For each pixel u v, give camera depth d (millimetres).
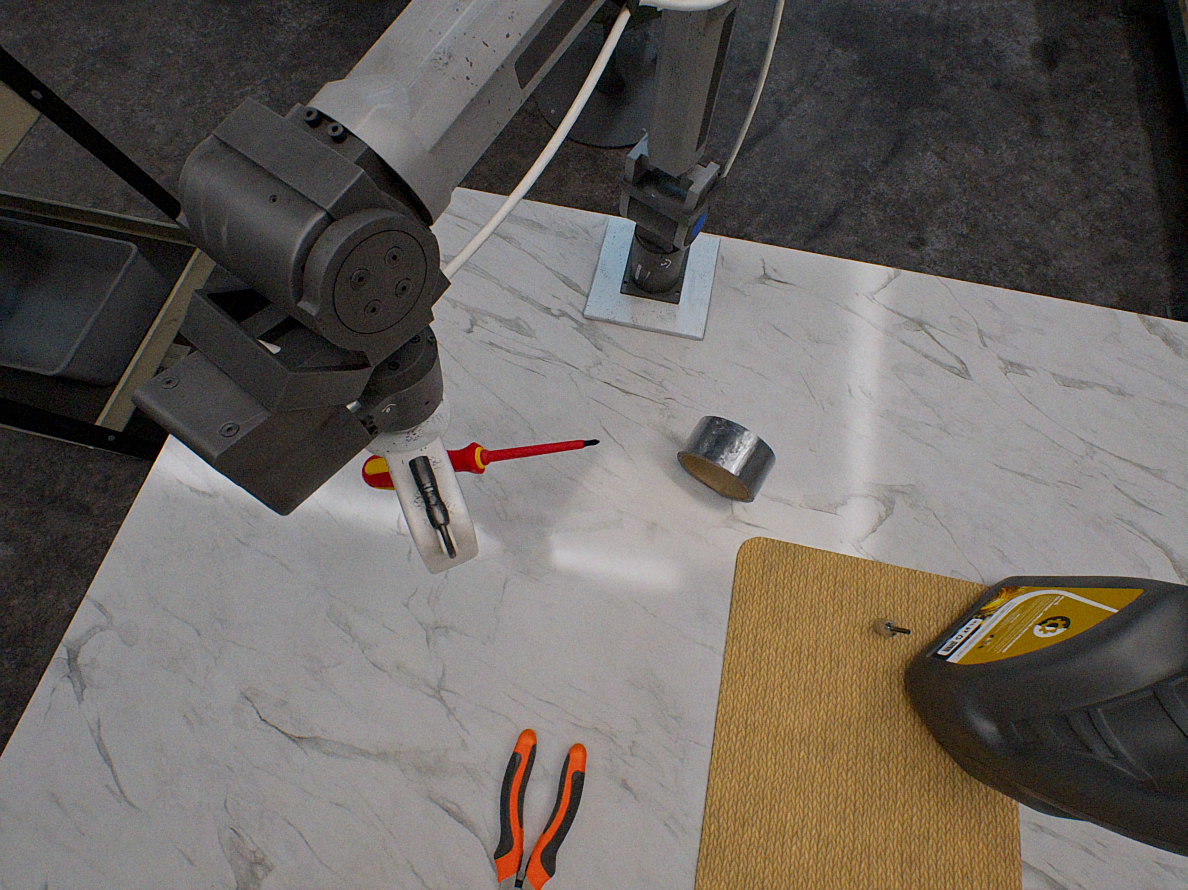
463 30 174
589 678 488
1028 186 1711
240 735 468
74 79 1801
